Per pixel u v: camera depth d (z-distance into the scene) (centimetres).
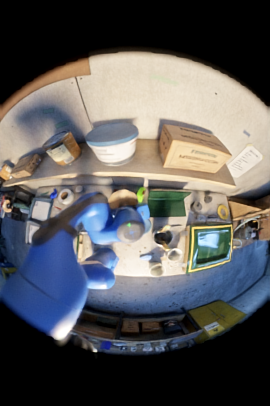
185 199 71.3
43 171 29.5
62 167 29.1
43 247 8.3
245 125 10.1
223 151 16.7
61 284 6.0
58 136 20.5
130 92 12.8
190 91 8.5
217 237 55.5
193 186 69.3
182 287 106.3
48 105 10.0
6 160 26.8
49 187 78.9
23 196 123.1
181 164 24.9
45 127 20.1
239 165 33.2
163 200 68.2
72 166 28.9
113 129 20.1
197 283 105.7
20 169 24.3
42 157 33.6
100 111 19.9
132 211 28.8
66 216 14.0
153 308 90.3
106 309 88.9
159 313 82.5
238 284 78.1
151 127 27.3
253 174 34.0
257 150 16.6
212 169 25.0
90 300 96.7
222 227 55.4
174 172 26.8
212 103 9.7
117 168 27.5
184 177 26.6
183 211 65.1
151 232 63.8
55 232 10.6
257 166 25.8
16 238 132.1
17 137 16.4
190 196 72.1
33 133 20.1
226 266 109.6
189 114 18.1
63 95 8.6
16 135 14.8
